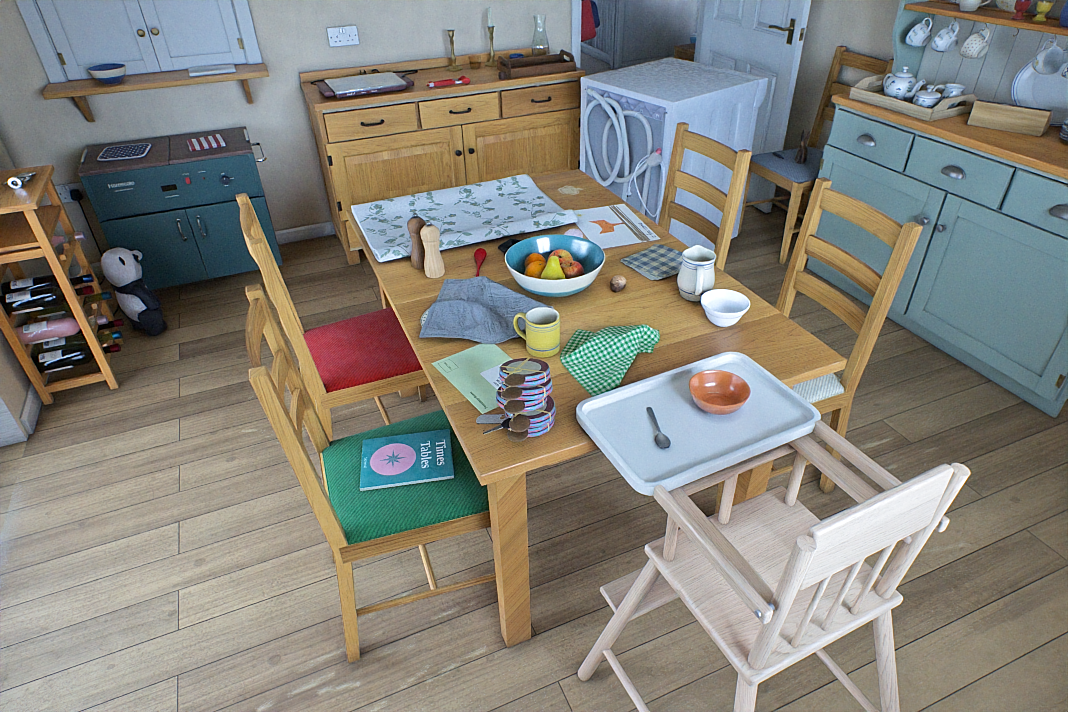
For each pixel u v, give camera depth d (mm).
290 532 2153
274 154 3618
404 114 3320
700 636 1833
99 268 3557
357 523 1592
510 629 1775
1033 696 1691
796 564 958
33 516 2233
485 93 3435
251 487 2316
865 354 1917
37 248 2422
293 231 3856
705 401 1364
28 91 3077
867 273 1886
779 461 2367
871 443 2433
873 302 1848
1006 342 2561
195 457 2443
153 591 1987
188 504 2260
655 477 1266
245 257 3365
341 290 3413
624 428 1379
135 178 3013
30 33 2967
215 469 2391
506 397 1310
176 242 3201
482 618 1890
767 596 1068
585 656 1793
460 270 1977
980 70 2835
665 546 1316
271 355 2957
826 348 1619
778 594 1019
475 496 1653
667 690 1715
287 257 3723
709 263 1740
